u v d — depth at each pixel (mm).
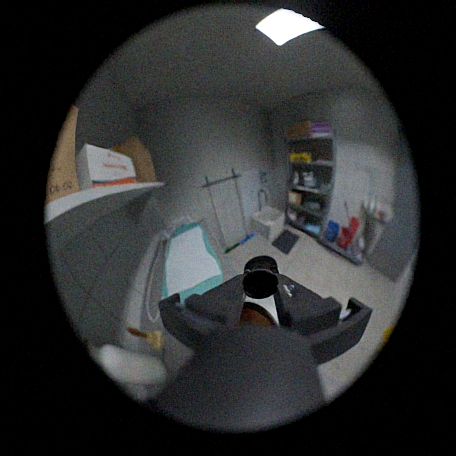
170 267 384
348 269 602
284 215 1753
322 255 1036
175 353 111
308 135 868
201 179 1274
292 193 1589
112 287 124
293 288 60
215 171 1347
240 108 1138
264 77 515
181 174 1096
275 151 1848
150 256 554
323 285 696
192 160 1113
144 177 324
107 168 85
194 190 1269
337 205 1007
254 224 1979
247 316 109
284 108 1102
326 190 961
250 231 2098
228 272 411
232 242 1918
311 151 1132
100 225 149
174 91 504
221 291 72
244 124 1297
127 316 121
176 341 151
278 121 1385
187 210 1298
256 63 310
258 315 103
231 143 1320
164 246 682
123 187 149
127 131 352
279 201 2361
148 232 648
